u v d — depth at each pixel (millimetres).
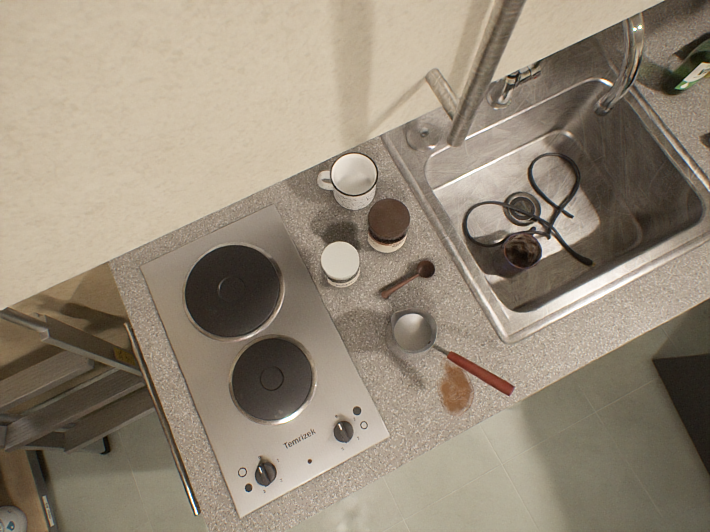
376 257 880
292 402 796
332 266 782
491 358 826
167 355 838
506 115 953
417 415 802
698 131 937
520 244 1019
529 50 311
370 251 883
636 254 883
